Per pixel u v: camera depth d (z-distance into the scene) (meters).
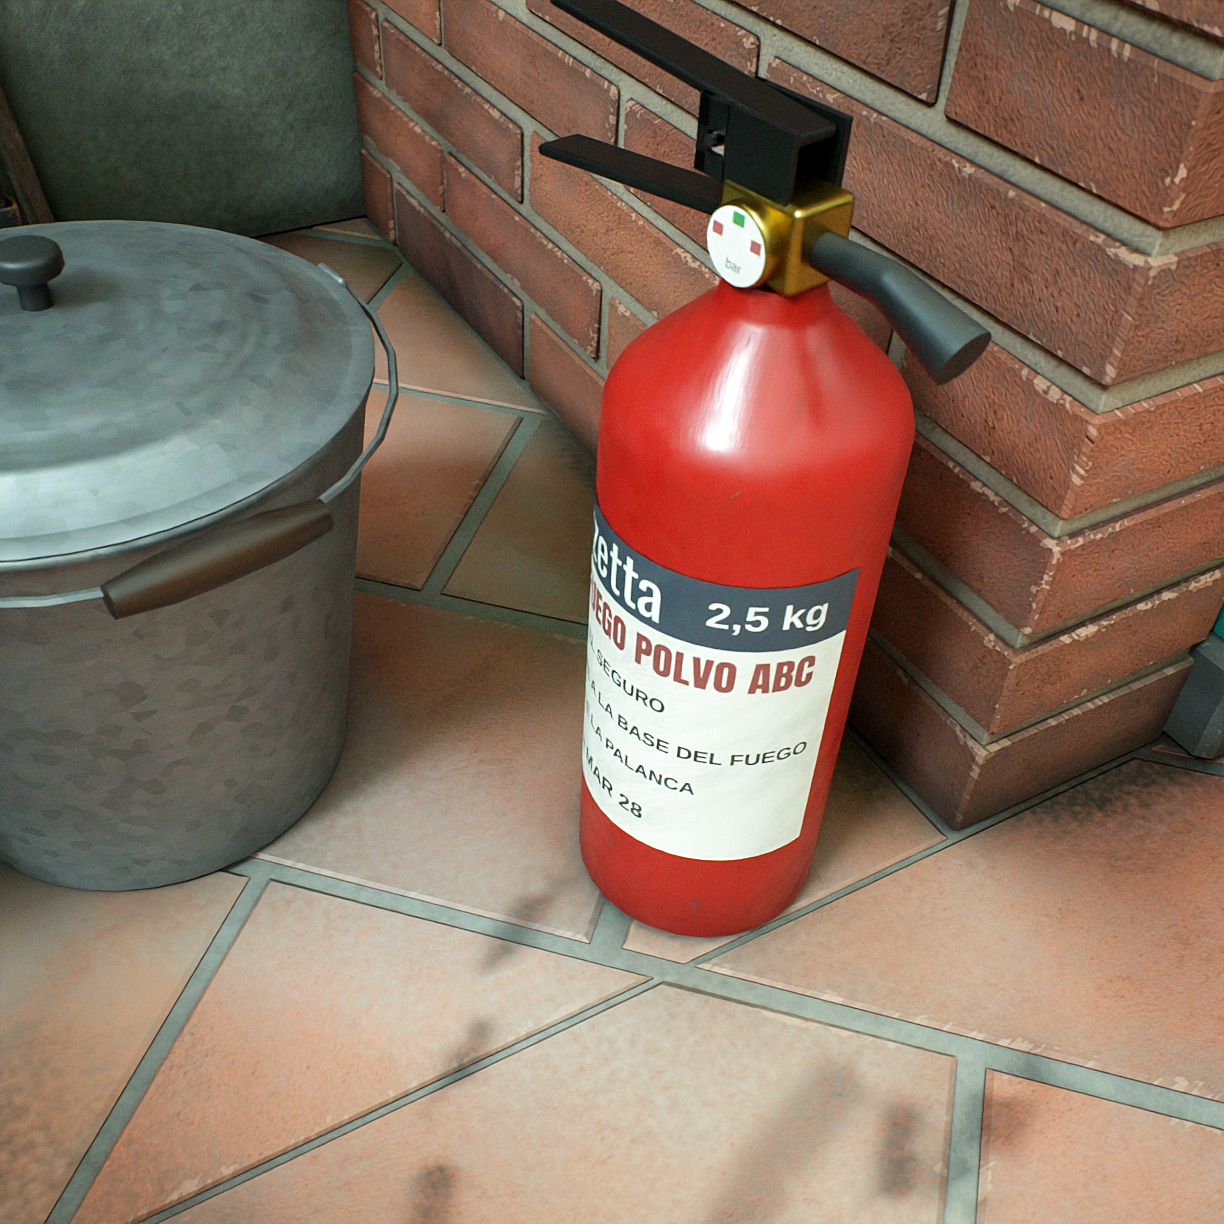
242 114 1.148
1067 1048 0.631
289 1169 0.572
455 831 0.714
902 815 0.735
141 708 0.569
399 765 0.747
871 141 0.609
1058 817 0.739
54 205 1.116
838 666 0.557
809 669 0.543
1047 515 0.591
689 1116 0.597
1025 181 0.543
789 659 0.534
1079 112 0.503
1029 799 0.751
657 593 0.523
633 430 0.493
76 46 1.050
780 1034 0.630
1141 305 0.511
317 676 0.649
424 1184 0.569
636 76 0.767
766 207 0.454
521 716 0.780
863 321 0.656
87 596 0.486
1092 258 0.517
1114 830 0.733
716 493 0.480
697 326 0.489
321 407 0.559
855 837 0.722
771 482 0.475
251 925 0.663
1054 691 0.674
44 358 0.537
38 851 0.647
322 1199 0.563
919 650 0.698
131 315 0.566
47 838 0.635
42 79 1.052
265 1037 0.618
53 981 0.636
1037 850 0.721
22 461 0.501
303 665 0.629
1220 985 0.661
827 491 0.480
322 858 0.697
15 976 0.637
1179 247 0.504
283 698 0.628
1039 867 0.712
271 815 0.683
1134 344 0.524
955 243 0.581
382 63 1.114
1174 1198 0.579
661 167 0.516
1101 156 0.501
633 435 0.494
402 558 0.883
